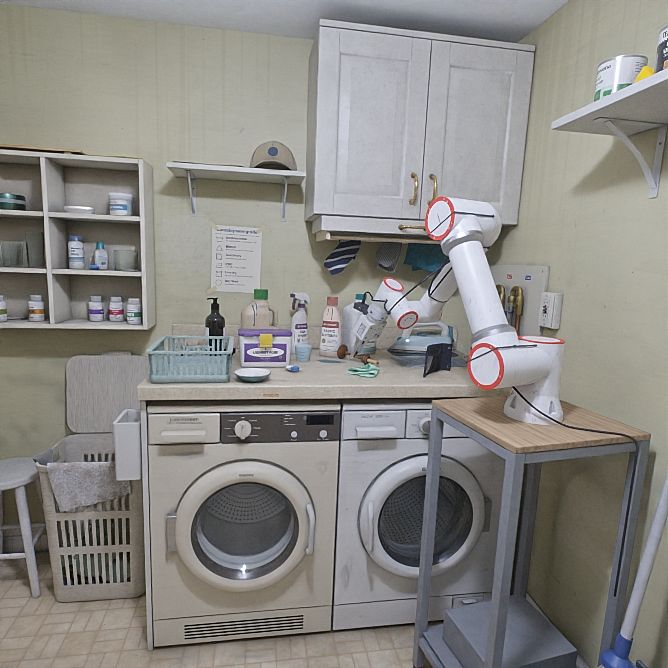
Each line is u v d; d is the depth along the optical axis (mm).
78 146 1827
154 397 1397
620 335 1324
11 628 1637
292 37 1884
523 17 1670
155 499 1476
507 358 1123
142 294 1786
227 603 1576
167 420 1436
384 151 1706
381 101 1675
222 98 1880
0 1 1698
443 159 1752
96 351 1966
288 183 1956
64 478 1645
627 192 1304
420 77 1681
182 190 1914
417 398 1622
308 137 1889
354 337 1947
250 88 1891
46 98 1782
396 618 1696
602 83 1159
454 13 1661
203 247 1965
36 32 1741
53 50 1759
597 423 1234
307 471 1543
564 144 1571
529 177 1769
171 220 1927
